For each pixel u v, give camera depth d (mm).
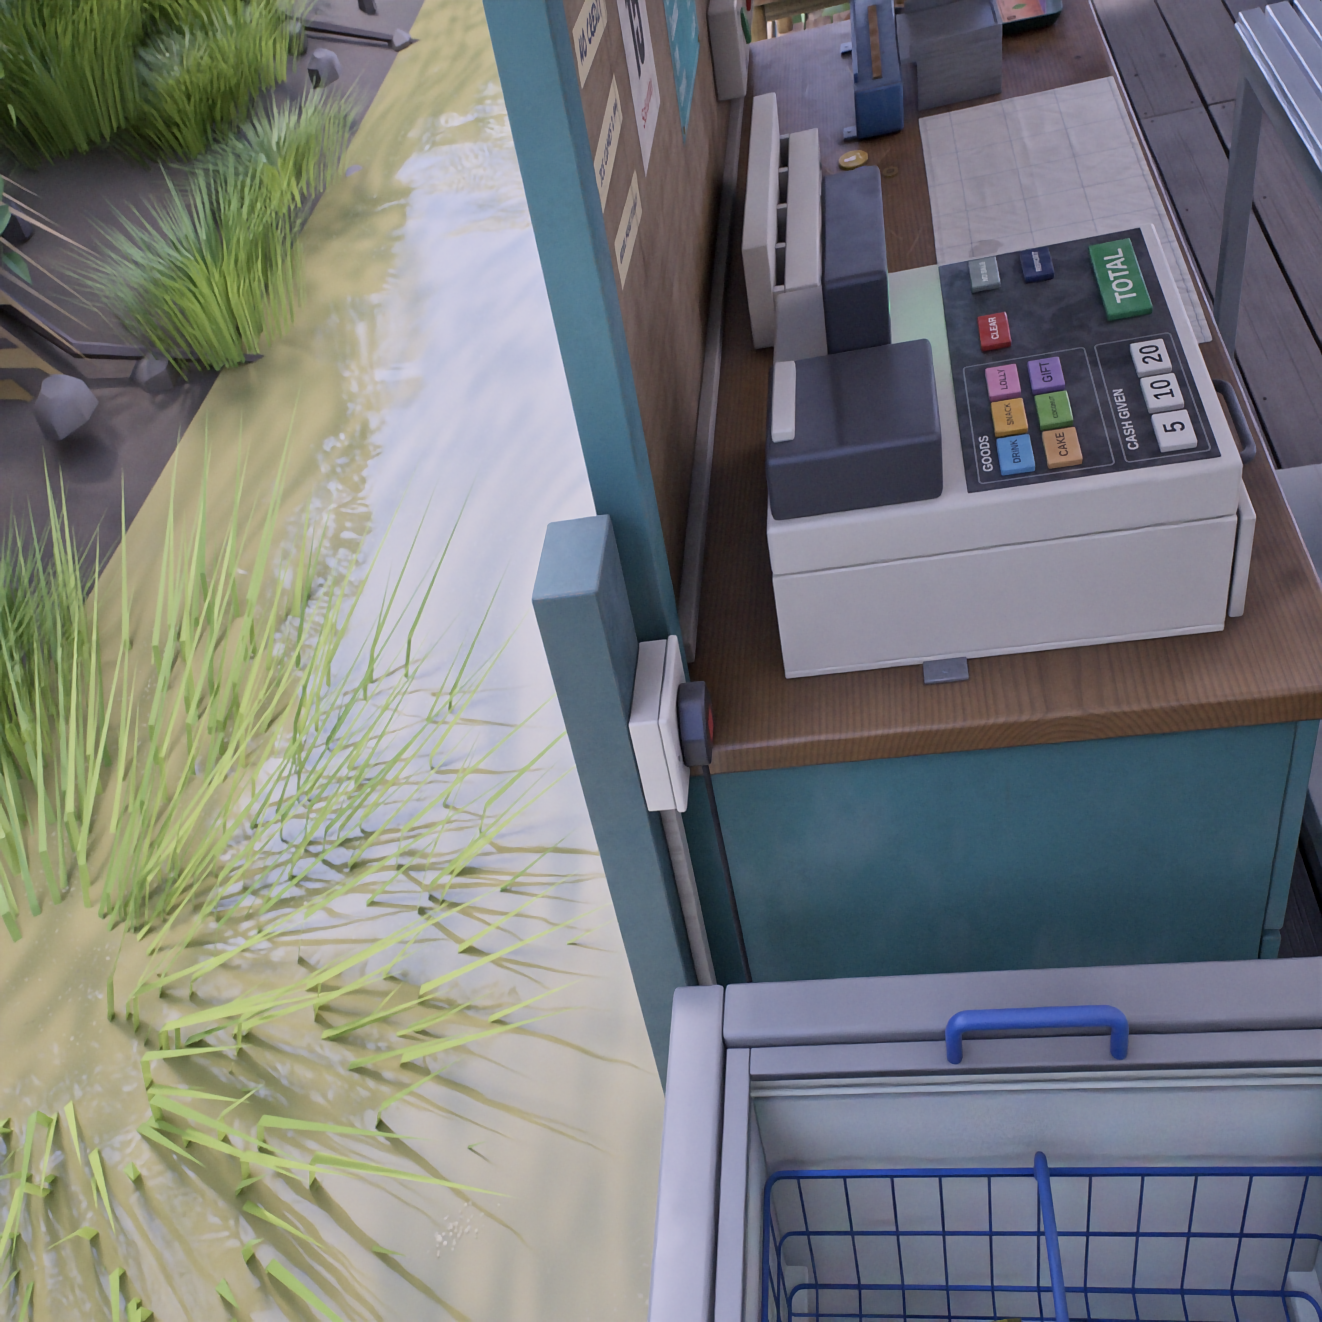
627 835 1019
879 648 1074
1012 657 1061
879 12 1904
